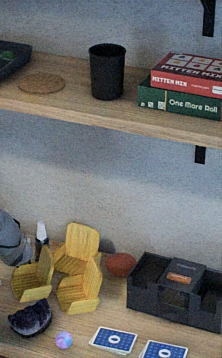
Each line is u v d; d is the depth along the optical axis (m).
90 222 2.082
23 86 1.721
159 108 1.632
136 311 1.883
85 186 2.036
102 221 2.066
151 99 1.630
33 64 1.841
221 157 1.851
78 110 1.634
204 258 1.997
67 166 2.030
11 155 2.082
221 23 1.706
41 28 1.878
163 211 1.980
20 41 1.916
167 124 1.581
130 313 1.877
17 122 2.027
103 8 1.795
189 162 1.889
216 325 1.801
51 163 2.044
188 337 1.807
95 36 1.834
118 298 1.924
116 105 1.655
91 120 1.626
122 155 1.952
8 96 1.691
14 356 1.795
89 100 1.675
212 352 1.765
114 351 1.762
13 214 2.170
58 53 1.891
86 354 1.759
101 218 2.063
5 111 2.026
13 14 1.890
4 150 2.083
